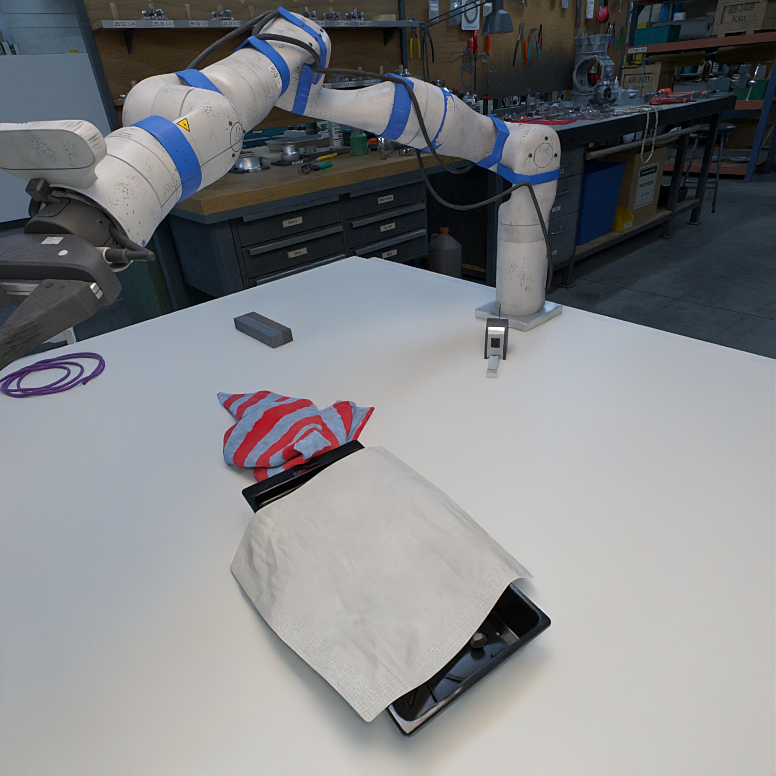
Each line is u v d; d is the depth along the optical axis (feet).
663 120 10.430
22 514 2.138
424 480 1.943
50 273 1.136
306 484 1.916
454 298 3.872
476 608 1.522
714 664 1.410
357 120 2.559
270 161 7.377
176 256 7.490
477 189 9.348
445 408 2.595
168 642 1.585
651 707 1.328
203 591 1.740
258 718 1.374
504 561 1.607
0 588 1.812
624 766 1.221
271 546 1.682
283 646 1.547
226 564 1.833
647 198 12.054
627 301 9.721
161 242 6.820
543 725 1.310
